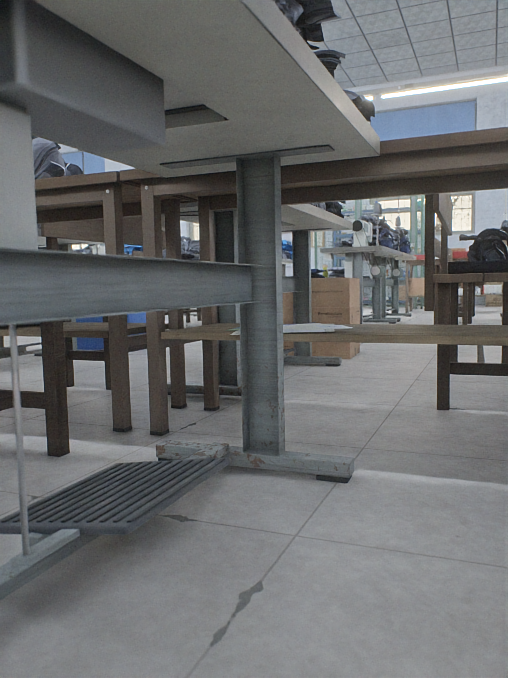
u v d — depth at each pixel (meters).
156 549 0.941
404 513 1.067
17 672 0.645
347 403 2.059
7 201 0.635
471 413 1.864
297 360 3.067
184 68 0.754
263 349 1.321
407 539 0.959
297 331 1.536
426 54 9.187
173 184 1.573
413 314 7.715
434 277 1.831
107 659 0.664
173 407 2.034
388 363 3.062
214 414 1.926
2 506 1.142
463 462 1.361
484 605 0.759
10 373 2.977
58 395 1.462
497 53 9.205
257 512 1.086
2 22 0.590
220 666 0.648
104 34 0.648
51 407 1.464
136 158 1.271
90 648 0.685
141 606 0.773
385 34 8.417
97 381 2.663
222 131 1.064
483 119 9.887
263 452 1.320
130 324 2.006
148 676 0.634
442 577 0.833
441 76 10.071
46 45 0.620
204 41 0.672
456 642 0.682
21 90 0.607
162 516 1.076
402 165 1.344
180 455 1.381
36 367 3.188
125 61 0.752
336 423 1.767
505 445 1.494
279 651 0.672
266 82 0.812
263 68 0.759
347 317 3.241
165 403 1.677
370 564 0.876
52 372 1.452
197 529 1.015
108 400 2.204
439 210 1.829
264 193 1.284
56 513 0.840
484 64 9.661
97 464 1.403
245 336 1.323
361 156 1.297
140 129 0.787
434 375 2.638
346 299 3.233
